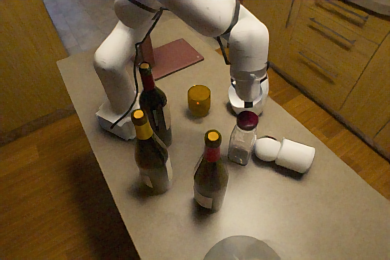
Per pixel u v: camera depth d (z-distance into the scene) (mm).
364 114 1657
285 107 2058
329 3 1531
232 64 507
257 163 722
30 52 1581
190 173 709
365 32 1420
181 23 1218
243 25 465
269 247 580
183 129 809
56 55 1693
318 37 1716
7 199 1627
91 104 894
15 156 1842
